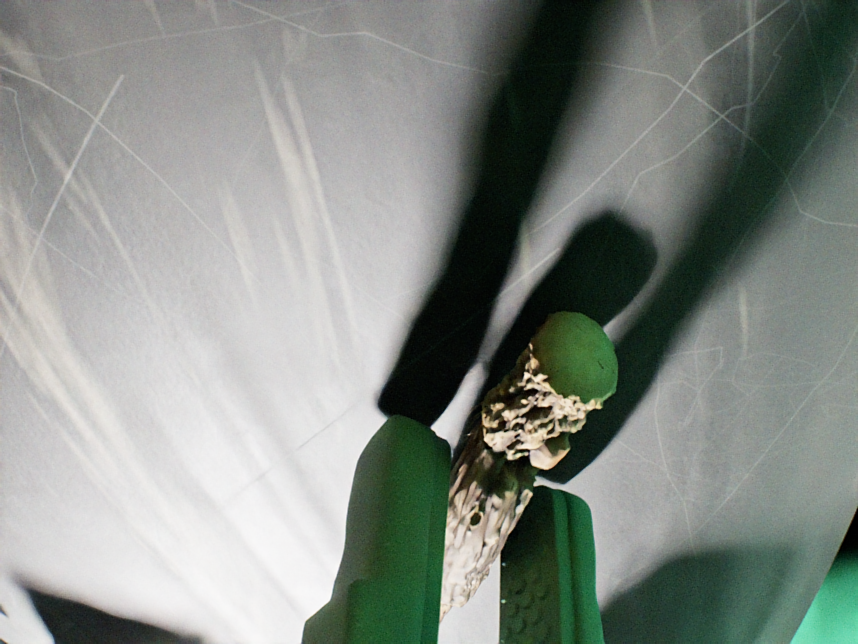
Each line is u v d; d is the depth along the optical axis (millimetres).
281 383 117
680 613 167
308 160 90
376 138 88
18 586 191
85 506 149
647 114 83
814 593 165
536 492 122
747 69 77
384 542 90
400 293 103
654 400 115
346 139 88
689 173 87
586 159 88
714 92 79
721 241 94
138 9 76
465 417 119
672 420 118
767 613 171
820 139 81
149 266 102
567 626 95
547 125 85
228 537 150
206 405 122
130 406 124
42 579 183
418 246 98
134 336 112
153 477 138
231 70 82
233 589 167
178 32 78
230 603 173
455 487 106
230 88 83
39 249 101
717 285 99
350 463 129
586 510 118
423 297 104
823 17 70
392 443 106
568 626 95
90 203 95
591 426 119
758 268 96
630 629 173
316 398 118
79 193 94
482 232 96
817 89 77
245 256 100
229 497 140
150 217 97
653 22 74
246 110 85
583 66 79
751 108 80
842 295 98
